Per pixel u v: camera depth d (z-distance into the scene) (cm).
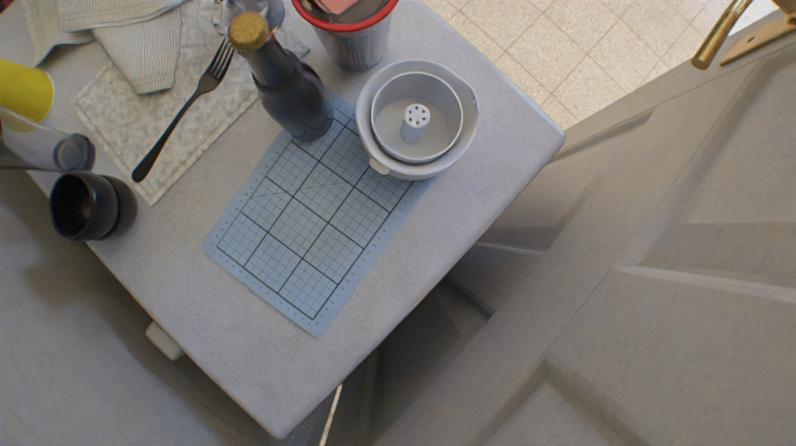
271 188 49.5
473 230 49.9
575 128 94.5
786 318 17.1
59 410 37.4
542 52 138.1
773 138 27.4
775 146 26.6
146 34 49.1
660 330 24.3
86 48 50.3
